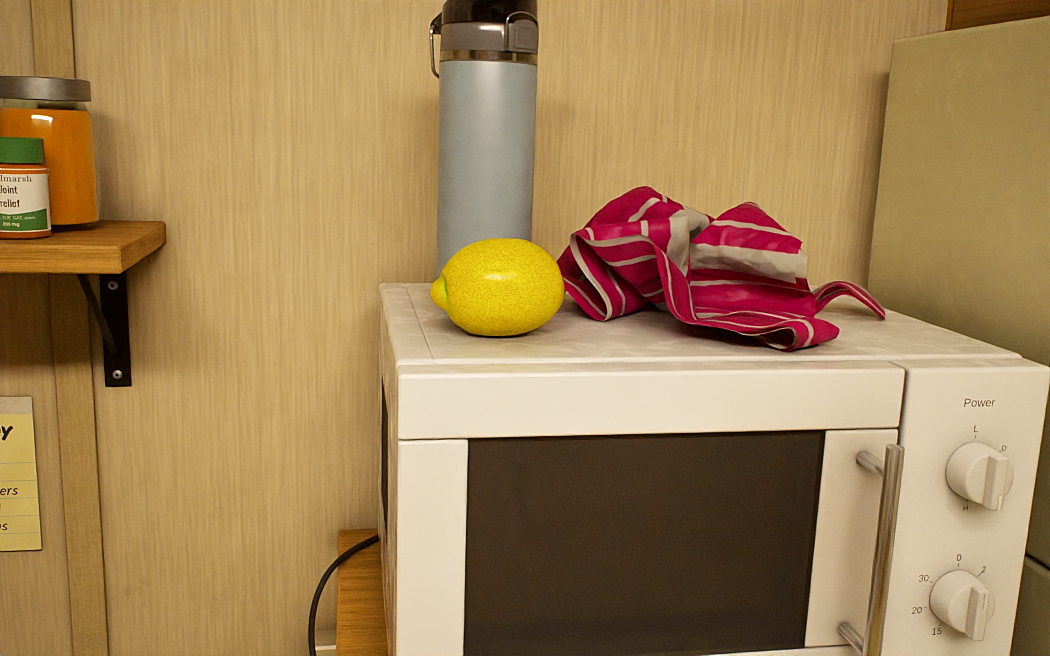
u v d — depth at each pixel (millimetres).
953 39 871
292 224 961
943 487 695
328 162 955
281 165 948
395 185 971
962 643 725
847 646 709
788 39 1013
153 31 903
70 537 979
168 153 927
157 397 972
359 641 811
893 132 967
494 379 618
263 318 975
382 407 848
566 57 976
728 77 1010
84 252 743
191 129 926
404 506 625
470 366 634
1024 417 695
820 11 1013
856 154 1053
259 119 936
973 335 845
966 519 704
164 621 1020
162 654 1027
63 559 988
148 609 1015
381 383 879
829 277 1077
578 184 1005
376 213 974
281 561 1030
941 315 890
